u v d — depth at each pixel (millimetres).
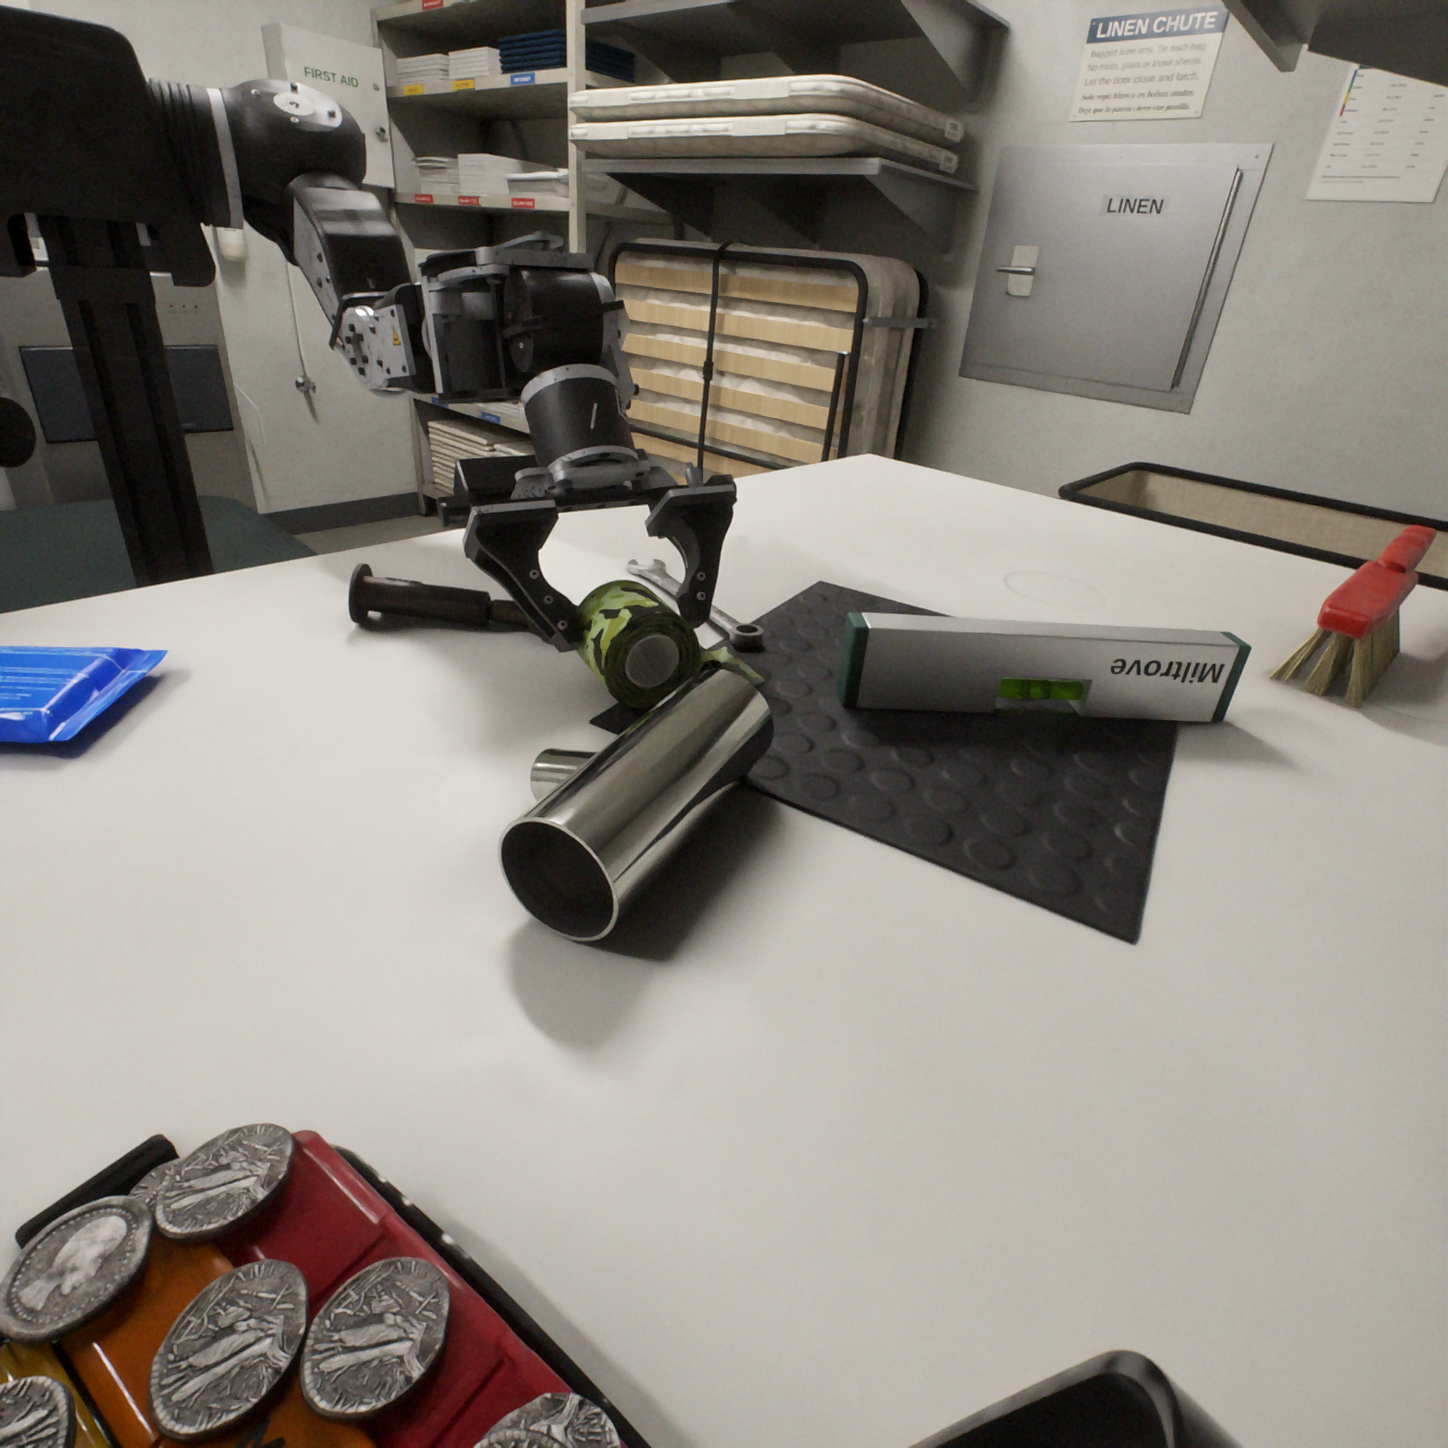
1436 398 1688
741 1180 218
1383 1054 274
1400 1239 219
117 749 368
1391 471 1770
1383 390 1739
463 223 3385
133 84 576
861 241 2415
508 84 2525
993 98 2070
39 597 1520
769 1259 201
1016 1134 237
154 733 382
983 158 2127
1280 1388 186
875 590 639
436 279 503
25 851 305
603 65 2494
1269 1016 284
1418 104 1580
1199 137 1819
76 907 283
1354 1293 206
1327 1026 283
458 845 329
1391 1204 227
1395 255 1666
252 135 627
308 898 296
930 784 394
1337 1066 268
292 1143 177
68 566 1608
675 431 2583
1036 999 282
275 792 350
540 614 440
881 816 367
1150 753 439
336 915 290
